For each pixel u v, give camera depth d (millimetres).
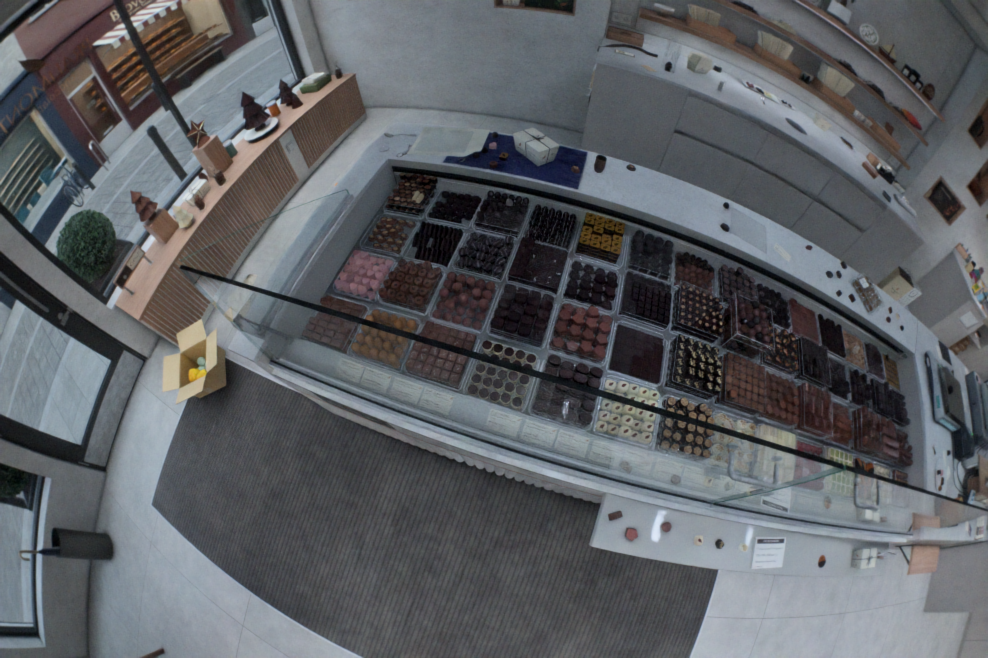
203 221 1632
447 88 2540
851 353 966
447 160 1135
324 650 1205
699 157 1865
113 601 1083
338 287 1067
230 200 1786
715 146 1767
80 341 1198
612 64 1519
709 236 1001
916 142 987
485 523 1481
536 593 1349
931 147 830
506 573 1390
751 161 1718
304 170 2370
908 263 1776
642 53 1659
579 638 1251
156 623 1104
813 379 900
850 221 1589
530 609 1319
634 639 1228
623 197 1057
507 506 1510
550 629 1277
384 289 1026
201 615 1194
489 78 2358
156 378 1763
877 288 953
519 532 1463
